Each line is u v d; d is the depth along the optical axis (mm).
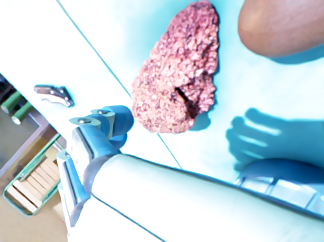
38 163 2334
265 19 134
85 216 66
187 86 228
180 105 231
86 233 64
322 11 123
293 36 133
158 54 220
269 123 231
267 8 132
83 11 266
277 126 228
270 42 140
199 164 361
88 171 60
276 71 194
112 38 272
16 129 2299
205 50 202
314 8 123
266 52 147
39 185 2401
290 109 209
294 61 183
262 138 249
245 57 199
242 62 204
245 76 211
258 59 195
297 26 129
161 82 225
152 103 241
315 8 123
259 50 148
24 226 2567
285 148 241
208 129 292
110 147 66
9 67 498
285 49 140
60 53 357
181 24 195
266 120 231
